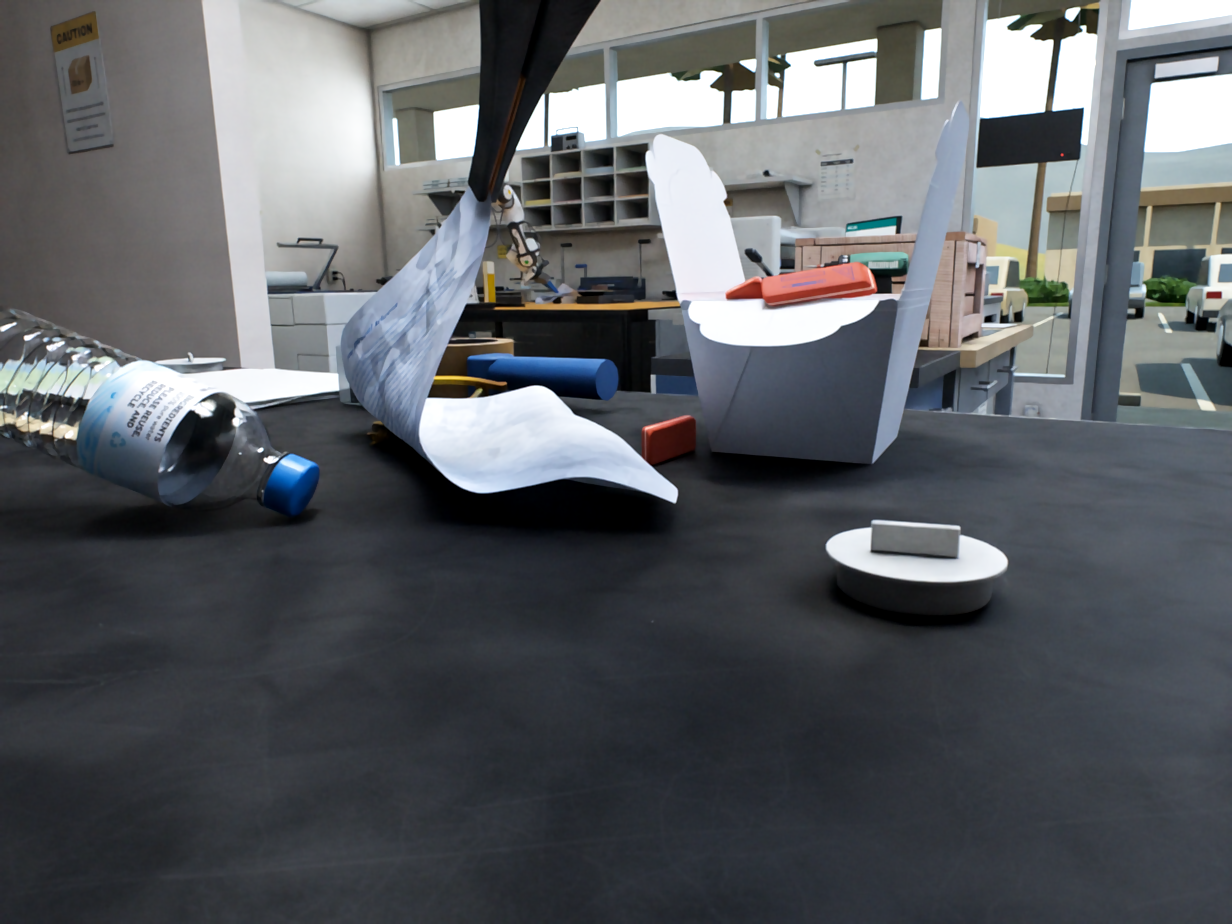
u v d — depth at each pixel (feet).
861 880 0.460
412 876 0.469
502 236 20.128
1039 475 1.399
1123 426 1.845
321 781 0.561
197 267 7.270
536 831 0.506
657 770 0.568
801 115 15.890
